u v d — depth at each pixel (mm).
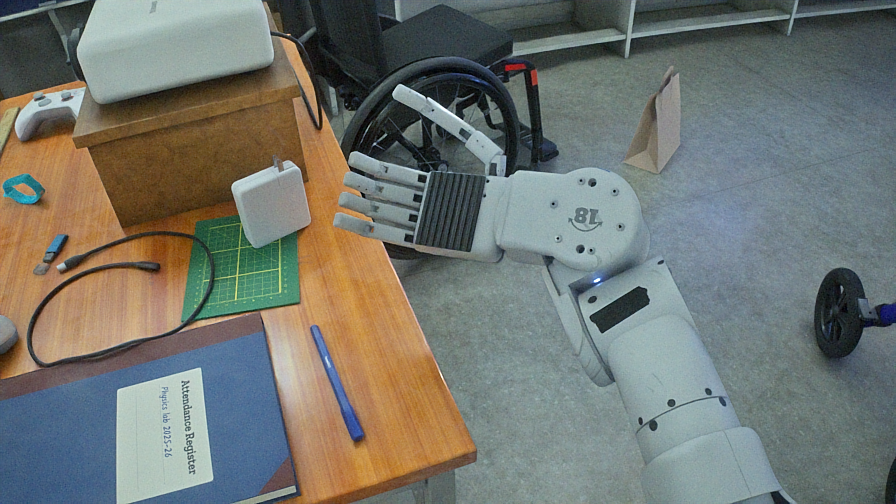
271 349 625
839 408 1396
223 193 812
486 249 560
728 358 1537
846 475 1259
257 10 704
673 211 2005
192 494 481
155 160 747
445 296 1747
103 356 595
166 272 719
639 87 2685
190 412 544
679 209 2012
